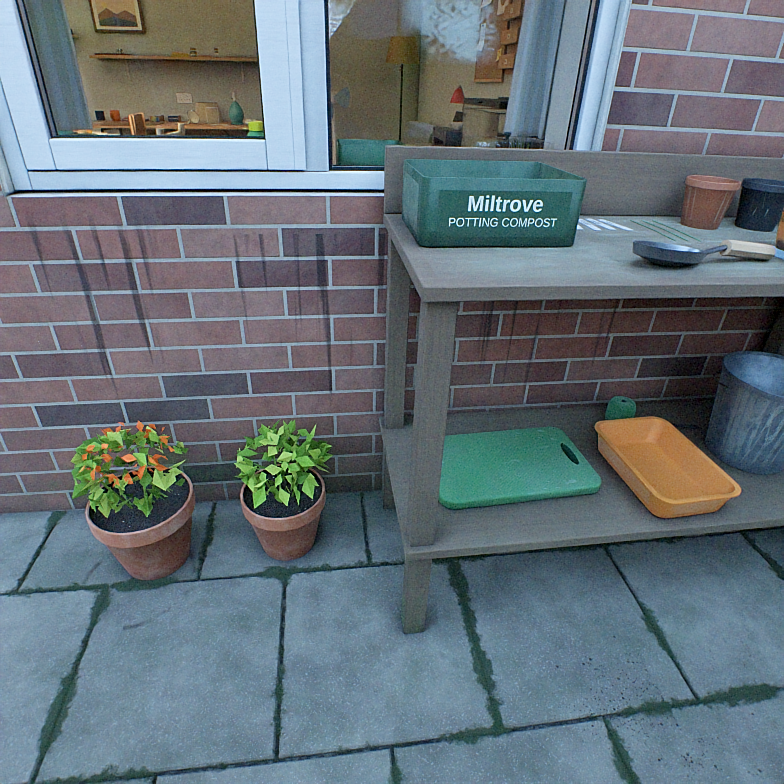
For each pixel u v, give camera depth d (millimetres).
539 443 1322
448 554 1055
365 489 1621
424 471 948
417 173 904
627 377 1528
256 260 1204
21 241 1112
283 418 1443
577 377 1504
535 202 900
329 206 1163
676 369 1537
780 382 1342
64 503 1496
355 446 1527
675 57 1092
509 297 771
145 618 1219
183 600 1266
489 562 1400
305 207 1157
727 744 1013
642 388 1558
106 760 957
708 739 1021
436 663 1149
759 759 989
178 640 1175
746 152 1221
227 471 1513
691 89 1131
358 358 1375
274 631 1203
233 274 1214
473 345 1401
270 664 1134
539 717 1053
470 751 994
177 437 1429
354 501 1589
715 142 1199
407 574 1104
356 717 1044
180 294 1222
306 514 1280
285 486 1389
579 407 1530
